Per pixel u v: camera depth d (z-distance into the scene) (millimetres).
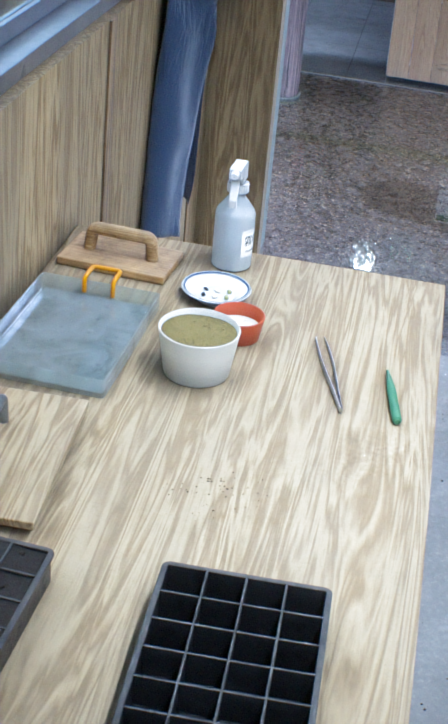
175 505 1536
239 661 1236
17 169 1864
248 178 3496
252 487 1584
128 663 1281
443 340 3815
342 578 1438
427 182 5034
